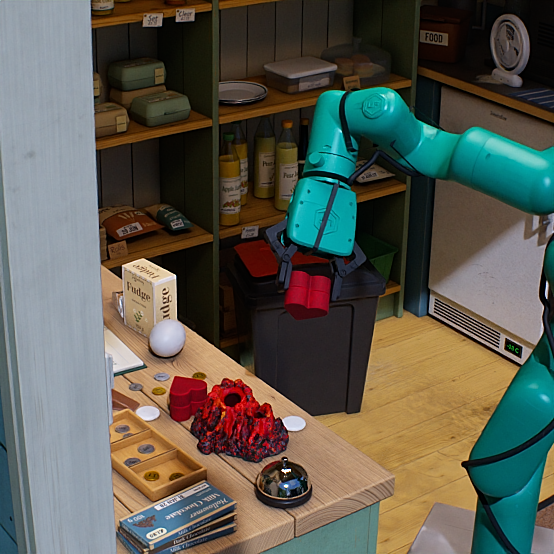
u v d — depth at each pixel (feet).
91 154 3.814
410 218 14.042
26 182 3.710
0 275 3.857
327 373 12.119
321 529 5.984
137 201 12.816
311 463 6.216
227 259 13.623
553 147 5.666
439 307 14.114
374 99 5.780
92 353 4.084
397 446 11.832
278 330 11.729
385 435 12.010
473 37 14.101
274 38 13.130
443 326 14.143
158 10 11.003
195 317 12.949
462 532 6.705
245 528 5.709
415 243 14.073
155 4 11.231
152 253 11.874
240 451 6.247
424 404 12.554
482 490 5.721
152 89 11.915
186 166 12.369
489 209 12.988
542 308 12.673
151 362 7.142
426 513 10.835
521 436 5.506
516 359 13.247
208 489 5.804
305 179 5.856
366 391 12.781
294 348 11.874
